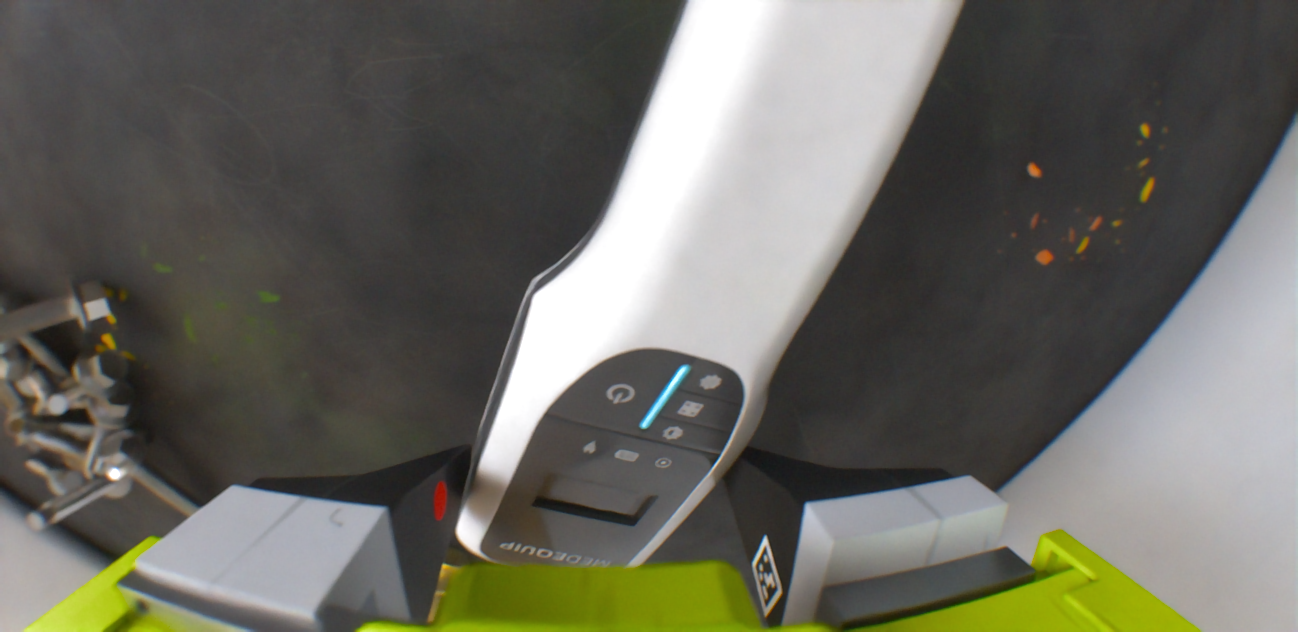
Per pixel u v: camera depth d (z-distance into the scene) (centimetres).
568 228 14.1
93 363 16.9
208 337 17.5
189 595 5.2
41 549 29.7
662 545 22.1
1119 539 12.4
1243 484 8.0
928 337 15.1
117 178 14.2
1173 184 10.9
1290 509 5.8
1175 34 8.5
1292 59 7.1
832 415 17.2
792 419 17.3
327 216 14.5
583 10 11.2
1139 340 14.5
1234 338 10.1
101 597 5.4
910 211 12.9
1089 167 11.4
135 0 11.2
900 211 13.0
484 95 12.4
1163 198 11.3
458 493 12.3
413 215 14.3
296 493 8.5
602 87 12.1
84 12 11.3
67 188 14.6
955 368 15.8
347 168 13.7
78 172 14.2
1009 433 17.6
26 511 31.6
